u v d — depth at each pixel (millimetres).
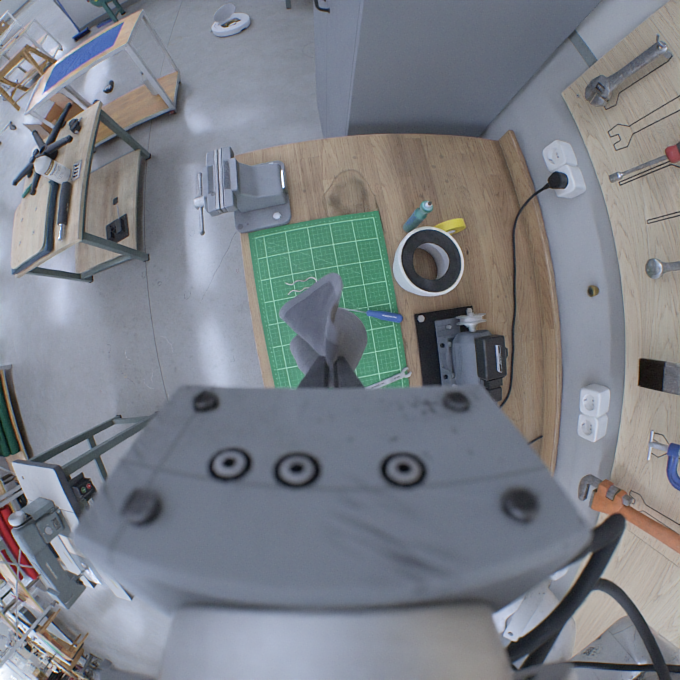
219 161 428
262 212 548
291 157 553
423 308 598
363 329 332
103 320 1404
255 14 1222
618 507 312
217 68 1281
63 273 1095
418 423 50
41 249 721
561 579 499
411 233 483
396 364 602
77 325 1390
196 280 1426
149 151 1321
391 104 534
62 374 1407
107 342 1417
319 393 60
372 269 582
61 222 731
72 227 773
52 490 603
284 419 51
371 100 515
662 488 241
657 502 245
